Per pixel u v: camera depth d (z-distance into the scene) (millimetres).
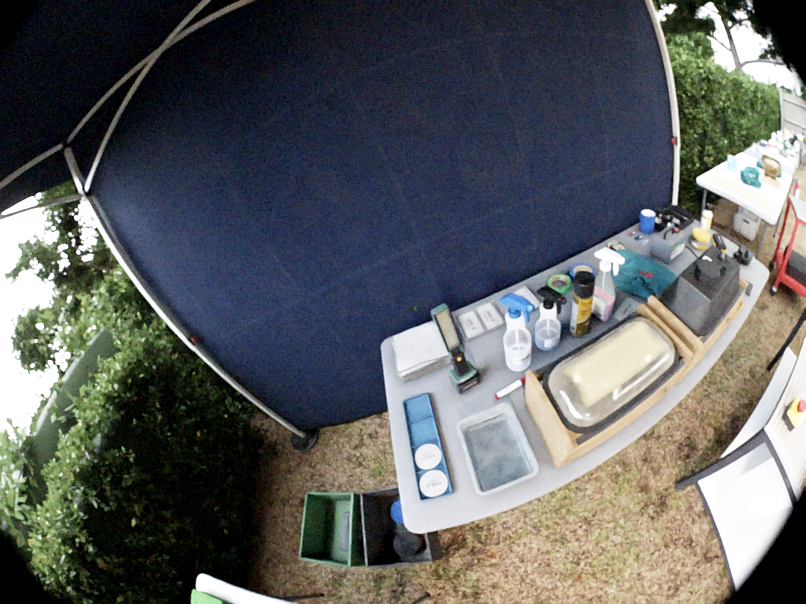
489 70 628
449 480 525
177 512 703
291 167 754
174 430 1005
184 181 698
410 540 831
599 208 939
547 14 476
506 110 709
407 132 737
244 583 687
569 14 456
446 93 673
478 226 943
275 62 552
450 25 536
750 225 708
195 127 608
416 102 685
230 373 1249
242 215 811
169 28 368
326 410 1491
